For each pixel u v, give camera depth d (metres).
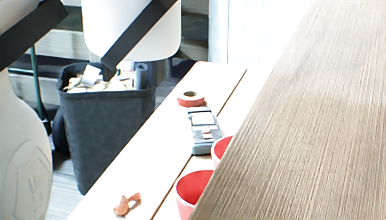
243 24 3.019
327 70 0.432
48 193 0.241
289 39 0.484
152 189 1.015
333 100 0.389
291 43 0.476
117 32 0.409
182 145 1.147
